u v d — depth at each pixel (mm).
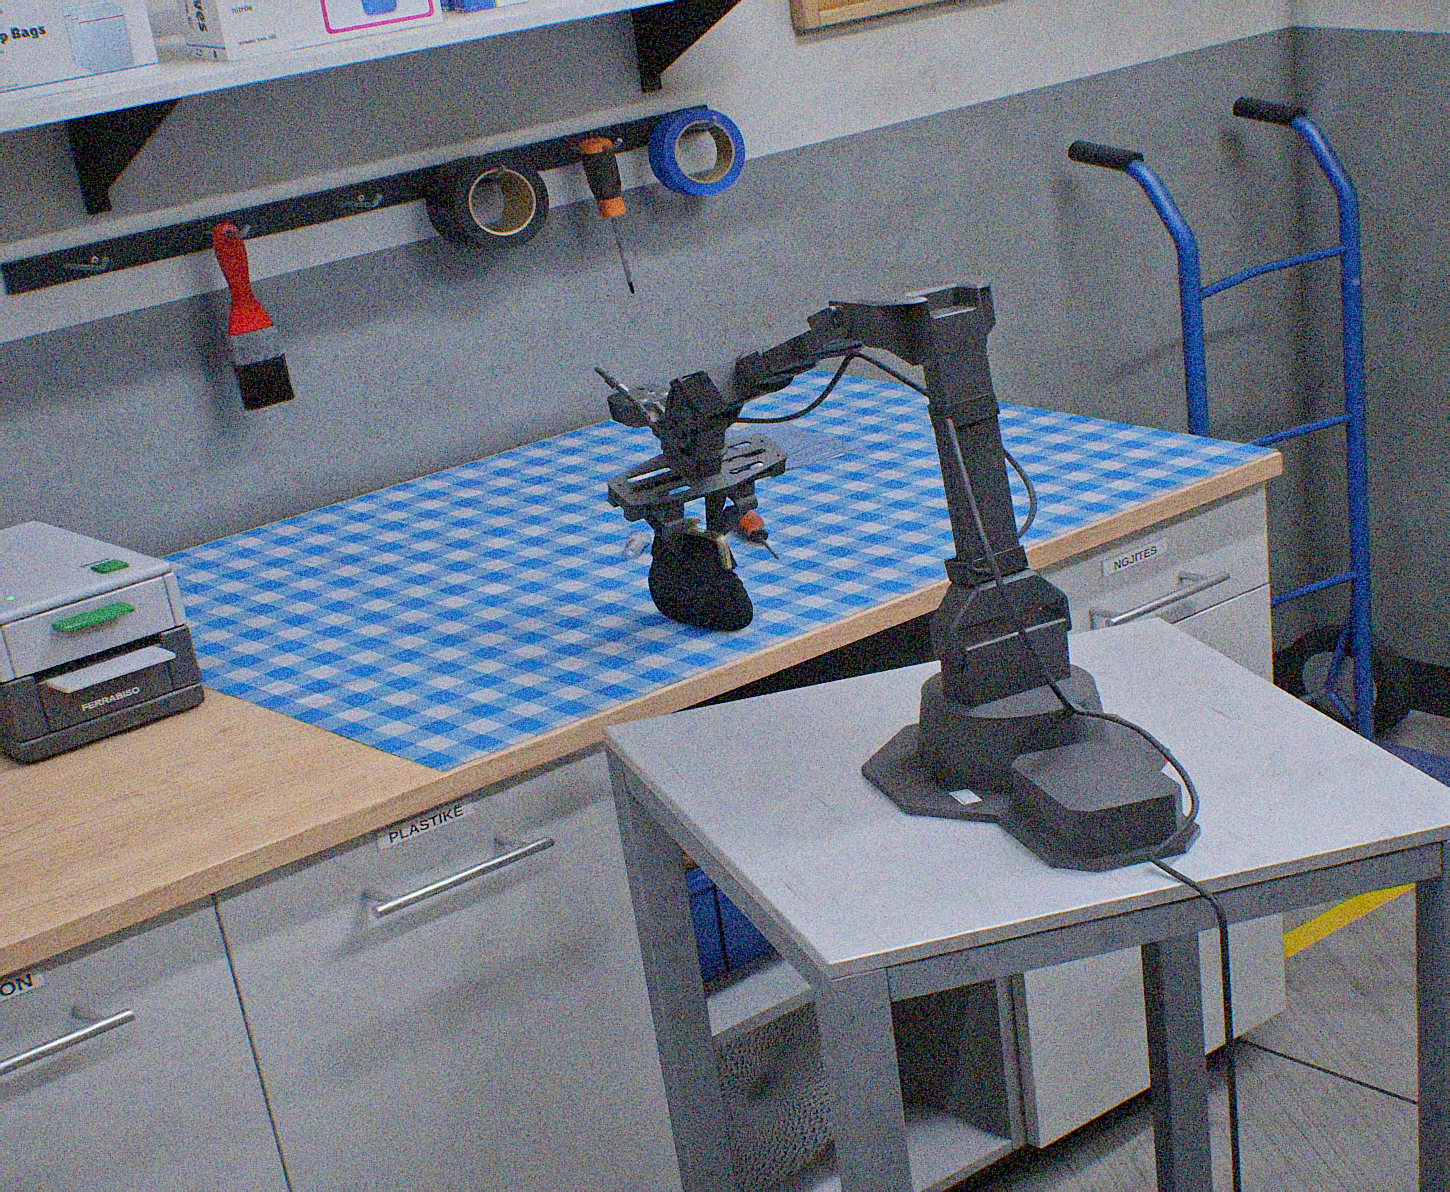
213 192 2669
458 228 2791
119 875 2024
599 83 2938
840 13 3104
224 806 2129
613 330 3050
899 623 2446
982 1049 2821
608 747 2205
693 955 2286
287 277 2752
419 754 2192
